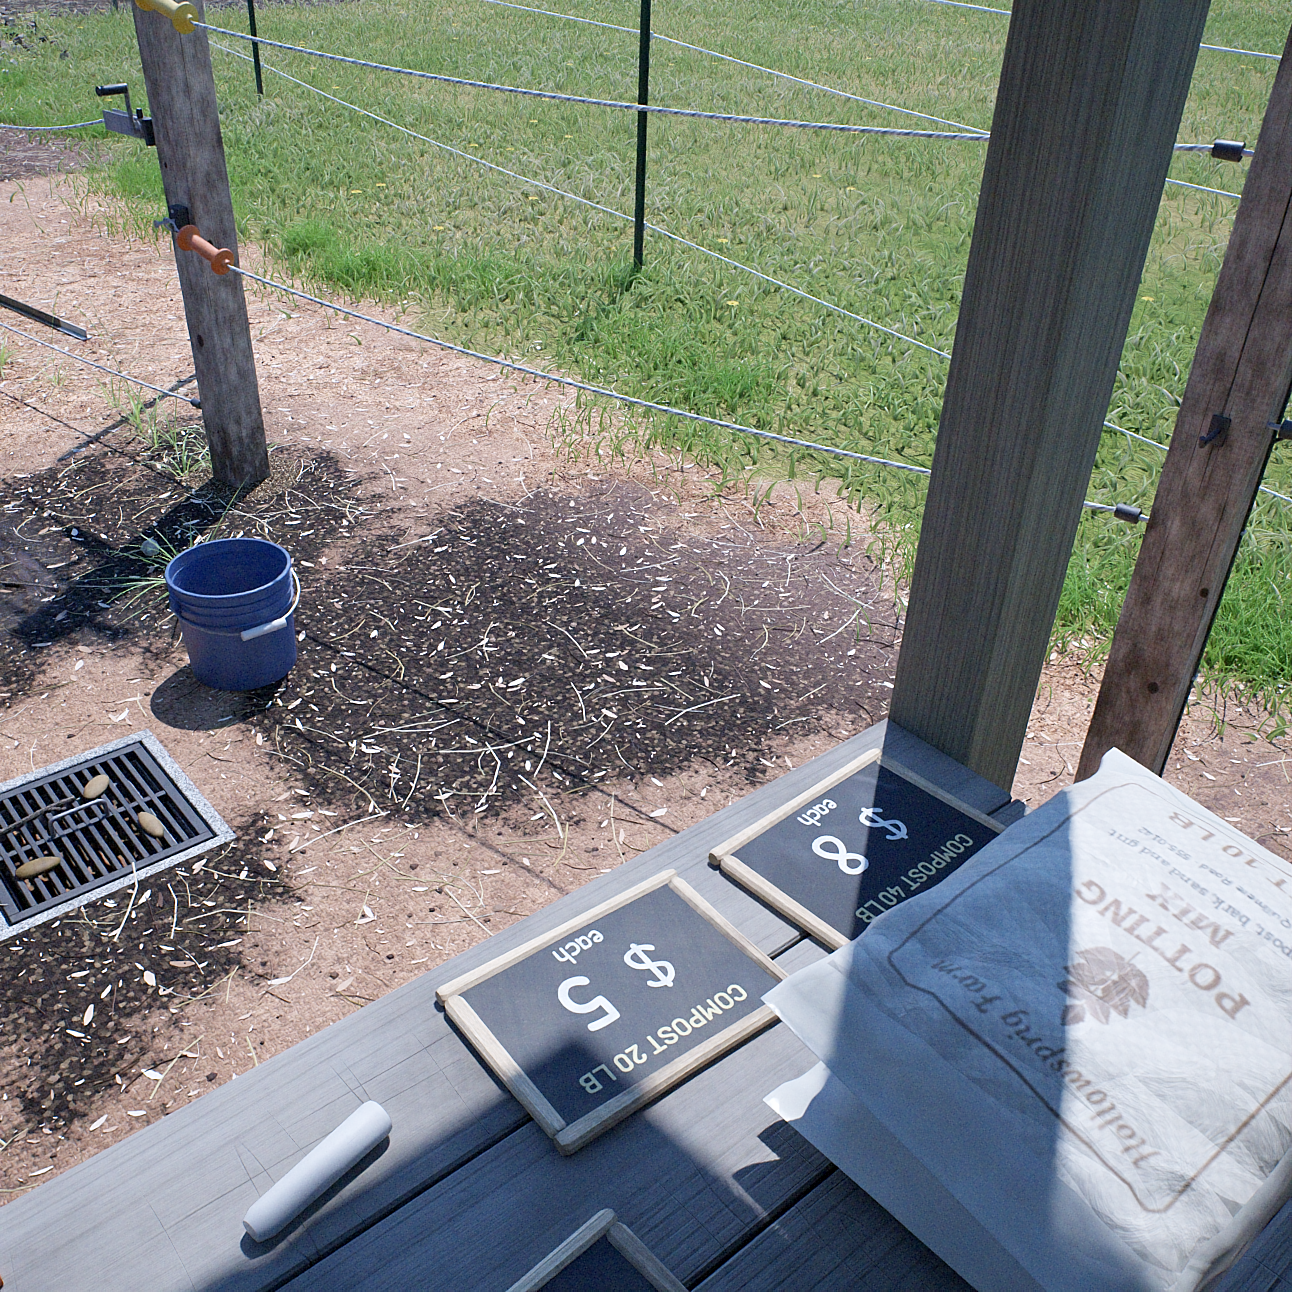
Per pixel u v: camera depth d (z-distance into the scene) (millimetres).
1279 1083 632
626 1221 700
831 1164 736
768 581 2999
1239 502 1692
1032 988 664
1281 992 667
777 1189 720
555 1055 784
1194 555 1759
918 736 1092
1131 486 3453
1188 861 731
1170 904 704
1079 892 712
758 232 5595
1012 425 908
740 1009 820
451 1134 742
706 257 5214
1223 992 662
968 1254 666
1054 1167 612
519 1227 695
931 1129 648
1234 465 1673
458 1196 709
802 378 4080
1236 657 2755
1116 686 1923
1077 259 825
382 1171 720
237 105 7510
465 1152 733
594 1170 726
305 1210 699
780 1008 710
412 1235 689
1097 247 831
